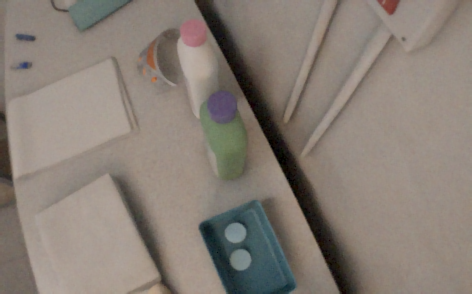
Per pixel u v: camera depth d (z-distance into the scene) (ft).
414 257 1.254
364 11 1.031
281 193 2.007
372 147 1.347
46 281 1.782
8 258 4.526
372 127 1.291
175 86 2.304
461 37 0.671
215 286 1.797
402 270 1.393
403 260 1.360
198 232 1.922
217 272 1.650
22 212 1.954
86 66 2.393
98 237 1.764
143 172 2.067
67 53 2.451
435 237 1.063
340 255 2.253
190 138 2.152
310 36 1.504
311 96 1.781
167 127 2.184
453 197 0.908
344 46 1.258
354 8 1.079
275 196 2.001
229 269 1.824
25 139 2.109
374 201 1.490
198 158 2.100
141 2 2.641
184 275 1.823
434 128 0.912
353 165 1.590
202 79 1.692
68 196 1.843
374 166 1.385
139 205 1.985
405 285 1.396
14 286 4.347
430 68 0.835
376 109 1.213
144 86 2.309
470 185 0.812
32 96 2.283
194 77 1.667
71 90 2.290
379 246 1.579
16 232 4.707
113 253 1.727
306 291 1.774
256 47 2.352
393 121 1.128
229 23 2.773
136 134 2.167
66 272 1.666
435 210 1.026
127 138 2.157
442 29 0.725
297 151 2.387
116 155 2.112
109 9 2.523
